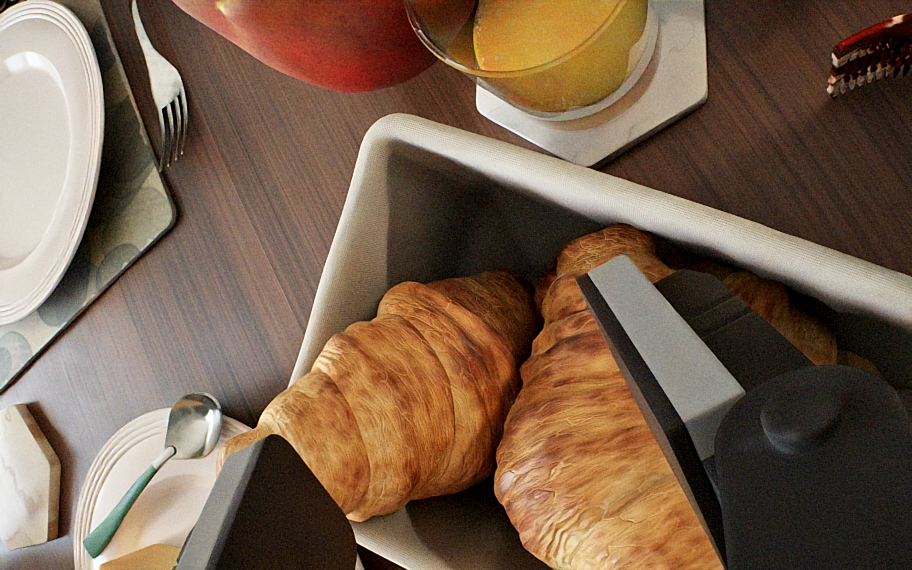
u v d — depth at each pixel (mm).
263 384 350
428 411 194
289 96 347
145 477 341
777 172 256
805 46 251
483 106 294
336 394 188
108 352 399
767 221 257
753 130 259
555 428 175
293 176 345
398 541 207
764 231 166
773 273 197
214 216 365
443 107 313
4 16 425
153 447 359
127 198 388
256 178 354
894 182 238
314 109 341
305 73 262
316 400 187
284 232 346
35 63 421
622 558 156
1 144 437
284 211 346
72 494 414
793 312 219
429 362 201
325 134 338
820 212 249
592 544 164
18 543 425
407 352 200
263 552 71
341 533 90
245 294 355
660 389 52
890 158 239
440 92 313
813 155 250
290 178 346
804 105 252
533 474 173
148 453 361
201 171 370
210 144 368
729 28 263
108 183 396
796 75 253
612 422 168
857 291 159
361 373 192
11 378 436
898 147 237
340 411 185
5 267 420
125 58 401
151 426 358
